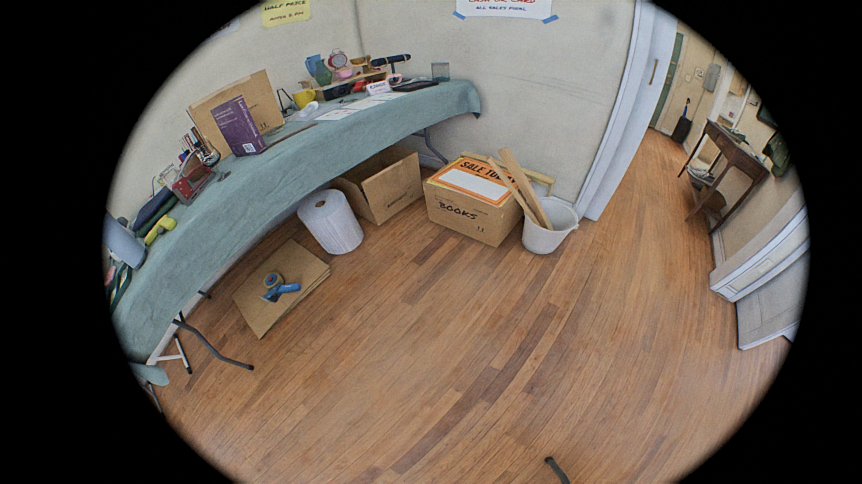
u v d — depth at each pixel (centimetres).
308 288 104.2
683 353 76.2
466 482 51.8
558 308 97.9
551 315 96.1
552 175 117.8
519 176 95.4
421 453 60.8
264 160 49.3
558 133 96.2
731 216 100.3
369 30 83.6
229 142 49.3
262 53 57.2
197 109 36.3
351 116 63.1
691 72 142.2
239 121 41.4
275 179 53.4
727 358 66.8
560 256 115.1
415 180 131.8
